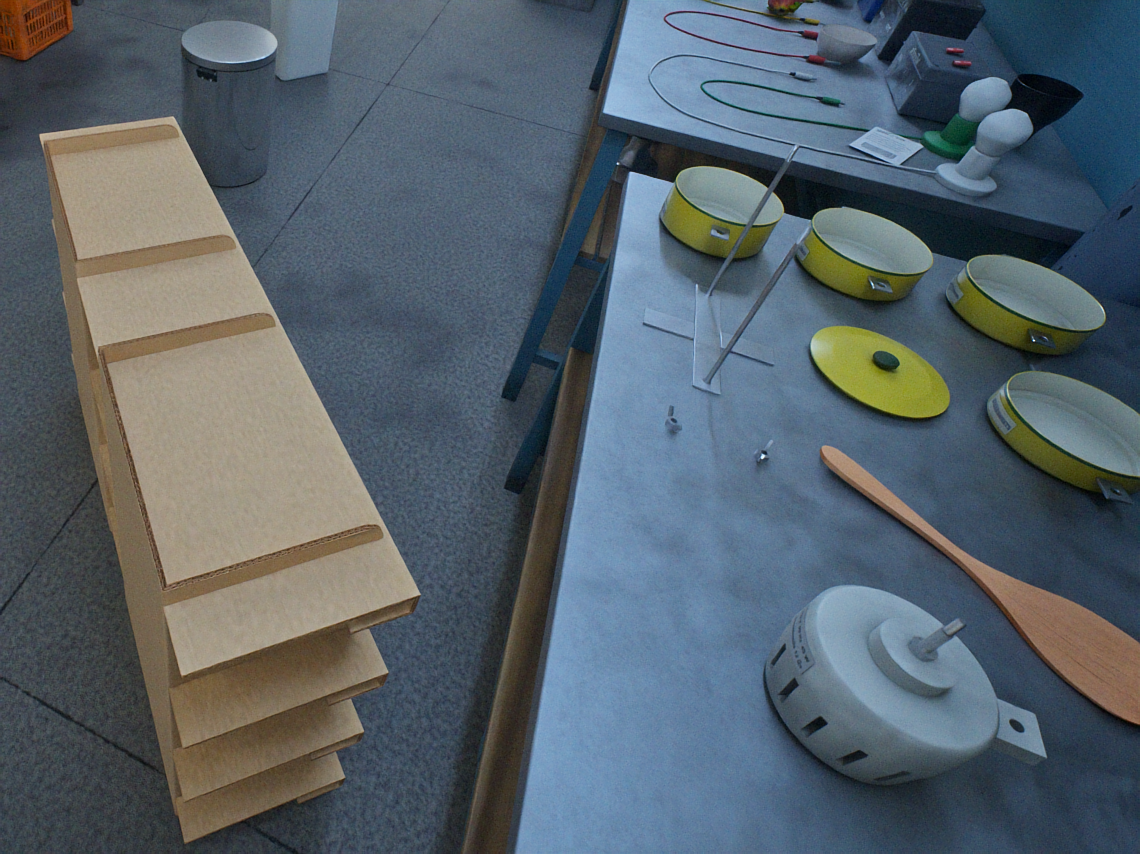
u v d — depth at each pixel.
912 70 1.424
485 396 1.901
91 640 1.410
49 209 2.379
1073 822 0.572
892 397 0.867
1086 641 0.674
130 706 1.329
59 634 1.415
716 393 0.875
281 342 1.063
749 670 0.645
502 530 1.624
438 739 1.315
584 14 3.788
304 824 1.213
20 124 2.744
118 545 1.461
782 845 0.553
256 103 2.346
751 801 0.573
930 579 0.716
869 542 0.742
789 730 0.611
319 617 0.777
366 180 2.588
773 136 1.336
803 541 0.739
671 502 0.765
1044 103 1.301
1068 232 1.173
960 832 0.565
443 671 1.400
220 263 1.182
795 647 0.592
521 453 1.614
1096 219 1.189
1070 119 1.407
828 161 1.281
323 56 3.095
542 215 2.489
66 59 3.139
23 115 2.791
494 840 0.828
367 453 1.755
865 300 1.015
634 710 0.616
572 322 2.117
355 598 0.793
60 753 1.270
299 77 3.107
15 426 1.761
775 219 1.067
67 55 3.166
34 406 1.807
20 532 1.564
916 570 0.723
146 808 1.218
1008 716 0.556
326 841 1.198
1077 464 0.787
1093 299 0.963
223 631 0.761
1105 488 0.771
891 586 0.709
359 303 2.131
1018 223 1.194
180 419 0.955
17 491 1.635
